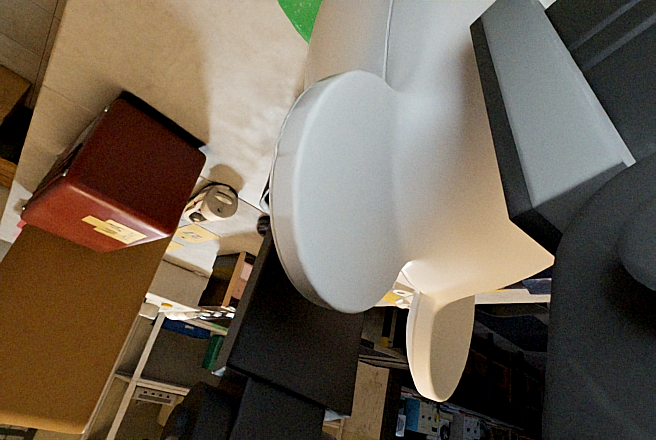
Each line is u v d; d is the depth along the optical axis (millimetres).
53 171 321
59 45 268
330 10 75
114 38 250
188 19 223
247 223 482
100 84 297
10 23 1545
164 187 304
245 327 56
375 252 56
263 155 334
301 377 58
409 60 58
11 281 364
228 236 541
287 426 54
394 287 531
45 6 1423
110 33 247
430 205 59
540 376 5130
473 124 55
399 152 58
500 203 57
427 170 58
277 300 62
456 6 55
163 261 742
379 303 674
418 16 58
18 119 2089
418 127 57
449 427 4201
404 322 2859
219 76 259
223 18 217
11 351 356
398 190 59
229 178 386
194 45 240
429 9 57
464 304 95
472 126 55
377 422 2564
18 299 365
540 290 257
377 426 2550
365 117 51
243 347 54
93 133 277
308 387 58
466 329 98
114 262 430
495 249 61
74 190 260
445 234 60
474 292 72
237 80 258
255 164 350
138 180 290
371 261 55
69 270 400
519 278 70
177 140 319
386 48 61
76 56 274
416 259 63
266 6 204
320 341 63
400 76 59
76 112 340
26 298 369
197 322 2149
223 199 395
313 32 84
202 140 335
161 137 309
